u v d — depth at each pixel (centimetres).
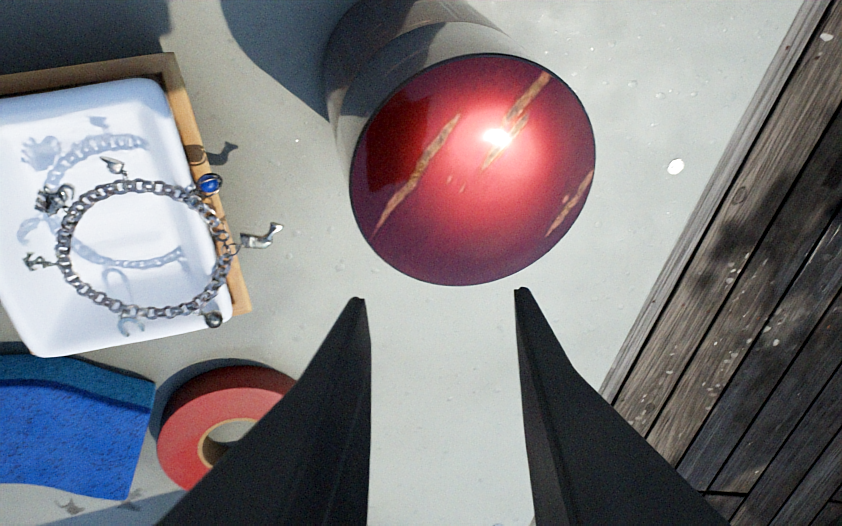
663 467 8.8
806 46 133.7
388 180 21.6
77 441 35.8
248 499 9.0
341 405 11.4
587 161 22.9
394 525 47.9
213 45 30.0
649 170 37.5
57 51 29.0
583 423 9.7
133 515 42.8
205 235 29.0
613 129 35.8
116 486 37.8
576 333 42.3
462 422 44.3
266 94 31.5
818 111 140.7
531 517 50.4
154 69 26.6
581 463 9.0
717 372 173.6
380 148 21.1
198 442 38.4
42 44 28.8
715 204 147.4
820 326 172.4
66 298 31.5
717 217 149.3
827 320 171.8
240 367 38.5
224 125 31.8
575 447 9.3
